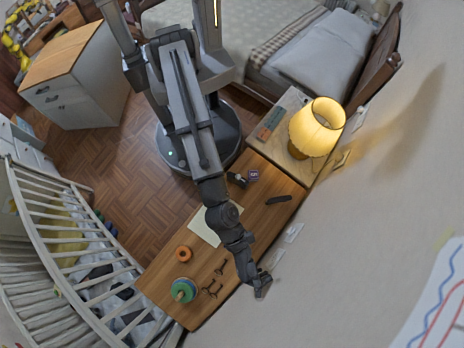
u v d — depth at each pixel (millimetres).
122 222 1355
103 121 1493
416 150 246
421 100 286
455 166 134
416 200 192
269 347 241
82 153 1520
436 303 70
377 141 449
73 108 1239
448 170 146
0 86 1209
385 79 598
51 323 534
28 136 1281
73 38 973
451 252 89
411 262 139
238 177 722
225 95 1687
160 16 1281
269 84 1230
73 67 885
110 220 1355
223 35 1176
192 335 635
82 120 1441
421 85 303
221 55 728
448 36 182
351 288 209
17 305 399
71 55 900
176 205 1405
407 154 272
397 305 116
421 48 348
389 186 284
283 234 752
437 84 228
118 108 1557
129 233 1332
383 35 971
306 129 634
